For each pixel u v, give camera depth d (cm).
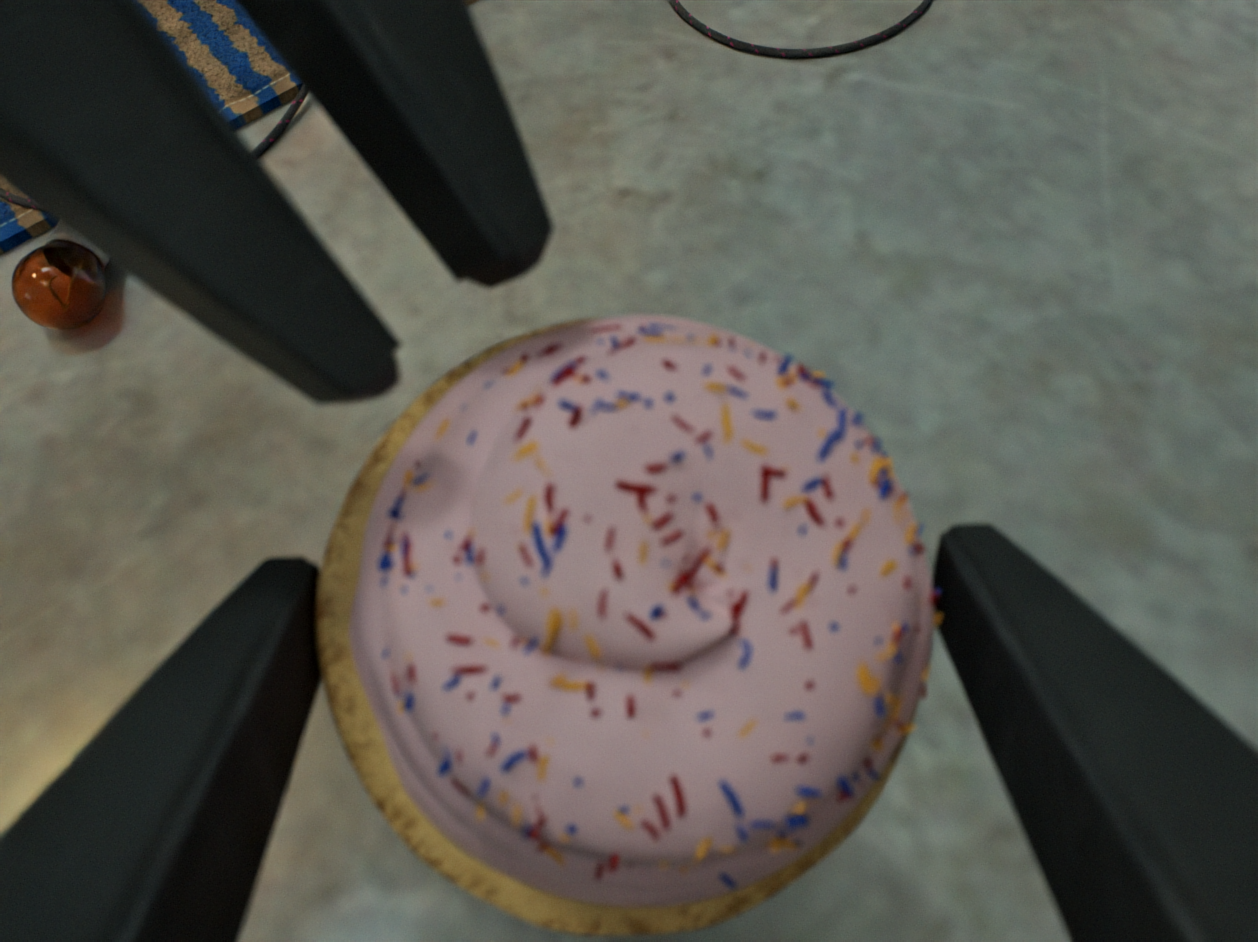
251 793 7.5
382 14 6.6
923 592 8.2
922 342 25.6
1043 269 26.6
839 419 7.5
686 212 28.1
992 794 20.2
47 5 5.5
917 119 29.5
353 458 24.7
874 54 30.9
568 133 29.9
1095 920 6.4
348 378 6.6
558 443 7.1
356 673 9.1
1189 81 29.7
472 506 7.7
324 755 21.2
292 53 7.2
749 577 7.3
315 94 7.4
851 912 19.3
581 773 7.2
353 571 9.2
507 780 7.3
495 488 7.2
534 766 7.2
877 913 19.2
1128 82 29.8
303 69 7.3
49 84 5.5
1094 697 7.0
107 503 24.4
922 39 31.1
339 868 20.1
